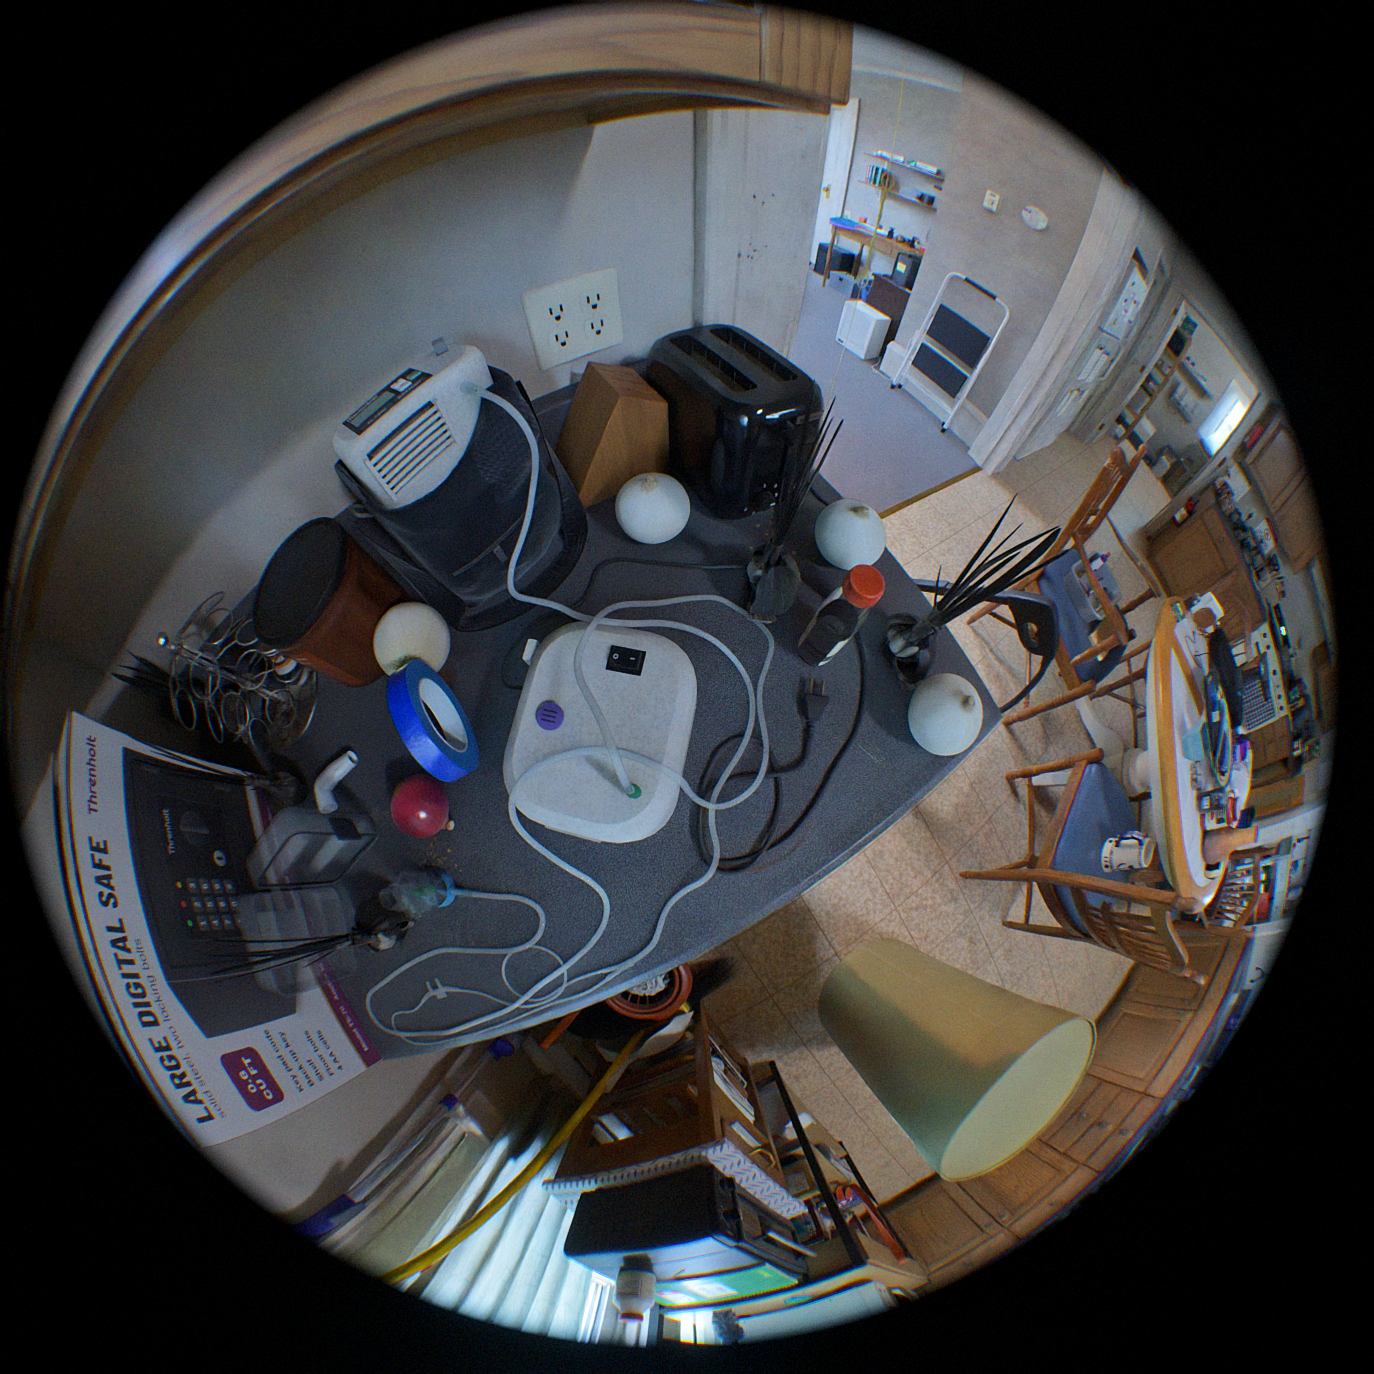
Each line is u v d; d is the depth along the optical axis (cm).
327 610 31.7
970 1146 23.5
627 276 34.5
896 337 174.9
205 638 35.9
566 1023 82.0
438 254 21.9
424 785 35.3
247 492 28.3
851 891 115.4
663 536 44.3
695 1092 65.3
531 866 37.5
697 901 36.3
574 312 36.0
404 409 24.4
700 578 47.0
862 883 116.0
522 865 37.5
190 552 26.1
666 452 48.4
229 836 27.4
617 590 46.8
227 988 14.9
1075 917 64.5
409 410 24.7
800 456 25.0
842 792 39.2
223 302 9.5
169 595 26.4
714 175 22.3
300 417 27.1
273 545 36.4
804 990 105.1
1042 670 71.9
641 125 15.2
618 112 10.9
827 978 105.5
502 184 17.7
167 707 33.1
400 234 17.4
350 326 23.0
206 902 19.0
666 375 39.4
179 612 29.3
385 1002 31.3
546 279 30.8
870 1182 64.5
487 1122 46.3
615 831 30.7
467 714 42.5
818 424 38.6
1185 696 54.2
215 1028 9.8
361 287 20.0
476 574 39.4
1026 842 114.9
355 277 18.6
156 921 10.6
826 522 42.1
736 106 7.1
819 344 209.3
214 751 40.7
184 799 22.2
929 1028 54.4
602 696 33.8
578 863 37.6
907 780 39.3
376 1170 15.9
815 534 44.7
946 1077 38.6
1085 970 89.2
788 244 34.6
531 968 34.0
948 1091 35.2
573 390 45.3
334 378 26.6
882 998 76.0
